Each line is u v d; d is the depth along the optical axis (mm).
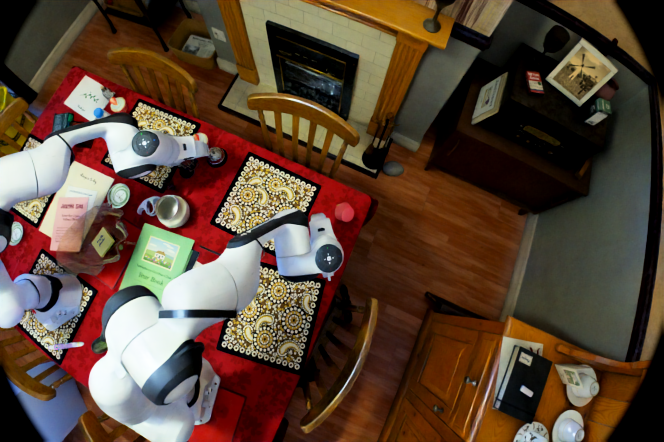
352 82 1663
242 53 1831
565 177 1461
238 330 1072
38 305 891
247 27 1647
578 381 881
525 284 1745
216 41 1903
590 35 1191
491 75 1579
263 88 2097
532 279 1698
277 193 1190
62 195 1158
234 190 1187
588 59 1121
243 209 1171
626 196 1215
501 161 1573
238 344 1061
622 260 1123
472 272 1898
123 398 484
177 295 502
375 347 1779
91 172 1184
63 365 1015
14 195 585
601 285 1190
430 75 1431
